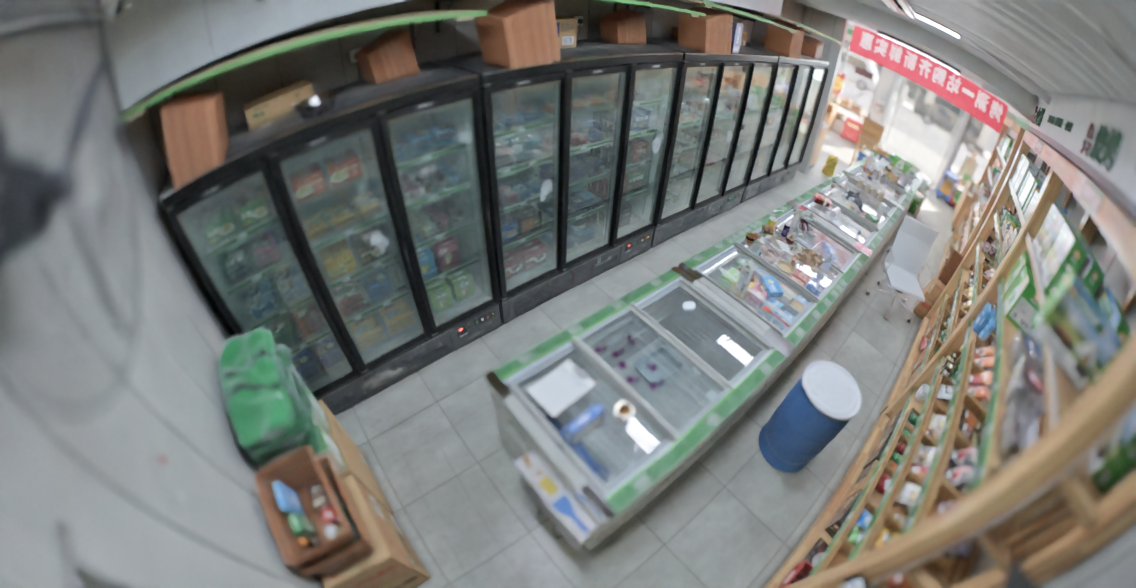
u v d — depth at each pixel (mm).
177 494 759
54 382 400
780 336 2404
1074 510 376
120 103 905
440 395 3042
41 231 270
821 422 2173
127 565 420
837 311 3800
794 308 2837
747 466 2681
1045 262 992
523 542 2327
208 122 1186
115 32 662
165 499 723
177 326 1305
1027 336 1071
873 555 1147
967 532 720
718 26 2730
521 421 1986
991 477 765
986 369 1509
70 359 490
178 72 1070
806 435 2296
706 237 4549
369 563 1561
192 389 1245
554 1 2622
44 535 203
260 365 1568
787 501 2478
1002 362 1119
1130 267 270
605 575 2193
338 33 1303
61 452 357
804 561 1957
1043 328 694
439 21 2247
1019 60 966
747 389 2145
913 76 3838
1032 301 1150
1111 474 300
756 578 2127
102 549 363
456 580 2132
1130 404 221
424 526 2353
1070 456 400
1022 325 1239
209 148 1259
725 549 2280
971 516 705
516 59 2030
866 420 2898
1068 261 765
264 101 1623
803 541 2175
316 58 1903
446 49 2425
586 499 1725
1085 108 569
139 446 707
